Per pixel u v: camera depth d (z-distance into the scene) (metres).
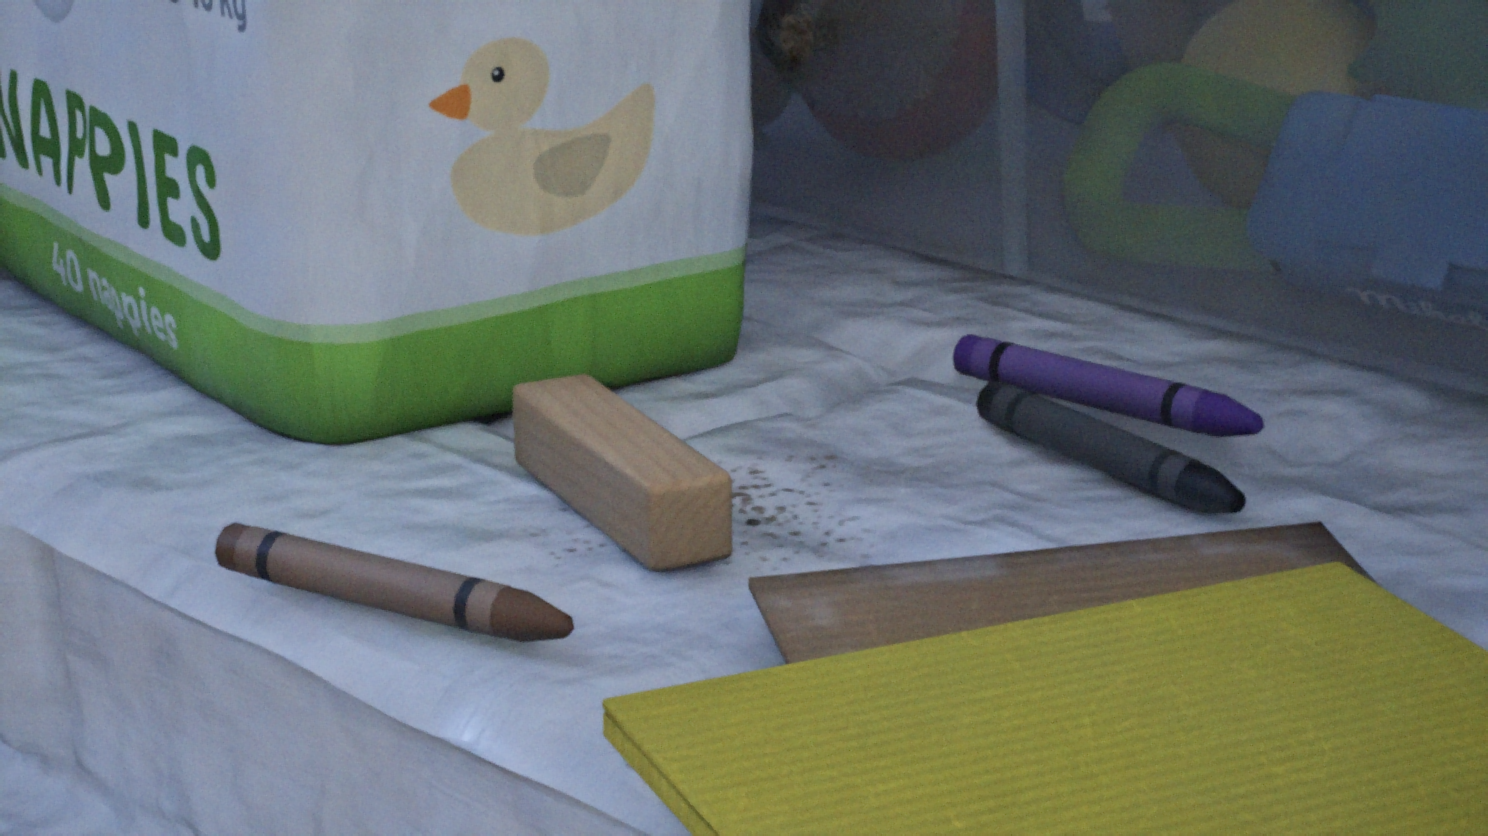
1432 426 0.716
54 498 0.681
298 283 0.684
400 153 0.680
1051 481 0.678
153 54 0.713
